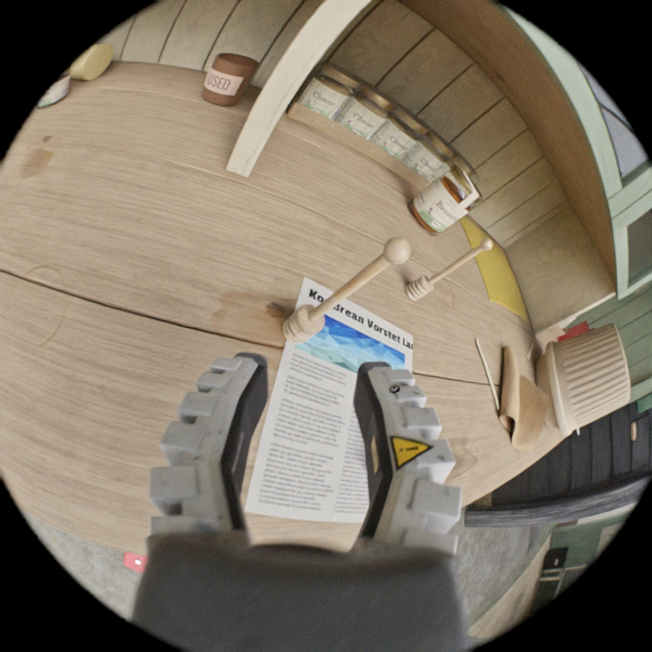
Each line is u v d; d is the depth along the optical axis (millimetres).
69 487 75
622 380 274
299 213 251
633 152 175
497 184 509
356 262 267
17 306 86
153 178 177
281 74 141
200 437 60
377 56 287
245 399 80
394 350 246
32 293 96
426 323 292
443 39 229
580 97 82
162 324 147
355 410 104
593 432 862
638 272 301
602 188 163
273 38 253
